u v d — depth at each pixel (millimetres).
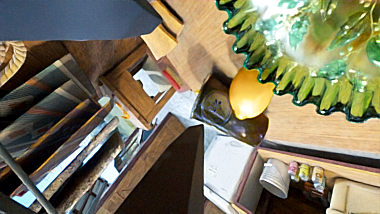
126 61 1206
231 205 1501
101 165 463
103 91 1333
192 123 2972
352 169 985
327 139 219
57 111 546
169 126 3243
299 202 1537
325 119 200
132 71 1895
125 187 2707
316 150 1291
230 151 1947
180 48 305
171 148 61
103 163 464
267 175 1436
